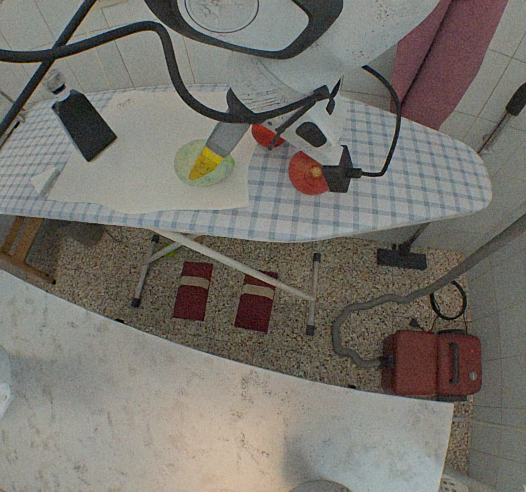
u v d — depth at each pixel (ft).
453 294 4.042
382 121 1.644
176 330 3.954
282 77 0.620
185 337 3.910
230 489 1.167
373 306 3.929
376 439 1.255
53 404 1.328
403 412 1.305
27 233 3.732
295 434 1.289
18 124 1.988
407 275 4.211
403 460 1.193
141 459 1.224
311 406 1.348
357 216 1.345
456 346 2.963
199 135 1.618
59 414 1.305
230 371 1.437
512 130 2.072
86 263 4.452
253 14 0.384
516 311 2.852
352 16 0.426
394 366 3.124
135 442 1.264
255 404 1.361
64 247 4.606
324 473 1.193
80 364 1.443
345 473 1.187
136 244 4.578
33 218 3.847
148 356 1.472
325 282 4.212
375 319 3.944
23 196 1.503
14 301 1.614
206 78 2.236
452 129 2.282
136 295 4.094
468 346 3.081
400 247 4.219
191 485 1.172
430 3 0.383
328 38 0.485
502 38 1.387
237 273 4.313
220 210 1.380
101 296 4.191
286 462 1.227
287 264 4.353
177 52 2.001
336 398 1.360
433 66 1.470
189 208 1.388
